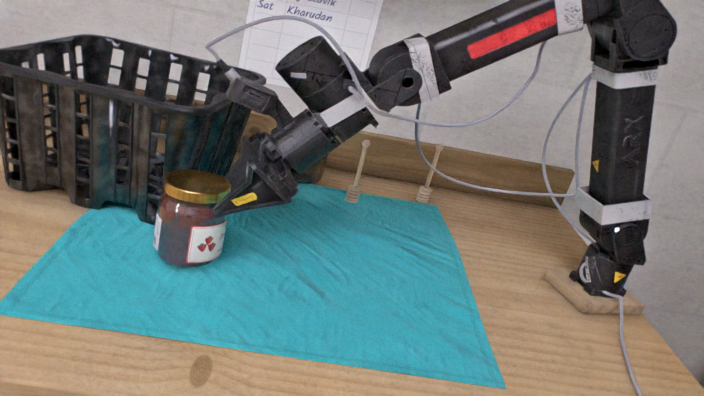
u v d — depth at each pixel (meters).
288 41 1.156
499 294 0.873
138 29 1.142
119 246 0.786
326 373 0.645
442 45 0.704
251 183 0.722
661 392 0.735
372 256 0.899
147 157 0.798
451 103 1.216
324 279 0.814
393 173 1.199
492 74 1.193
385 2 1.132
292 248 0.873
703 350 1.492
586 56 1.183
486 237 1.044
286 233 0.910
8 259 0.715
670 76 1.203
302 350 0.670
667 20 0.704
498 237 1.054
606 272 0.875
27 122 0.810
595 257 0.879
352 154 1.181
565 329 0.823
